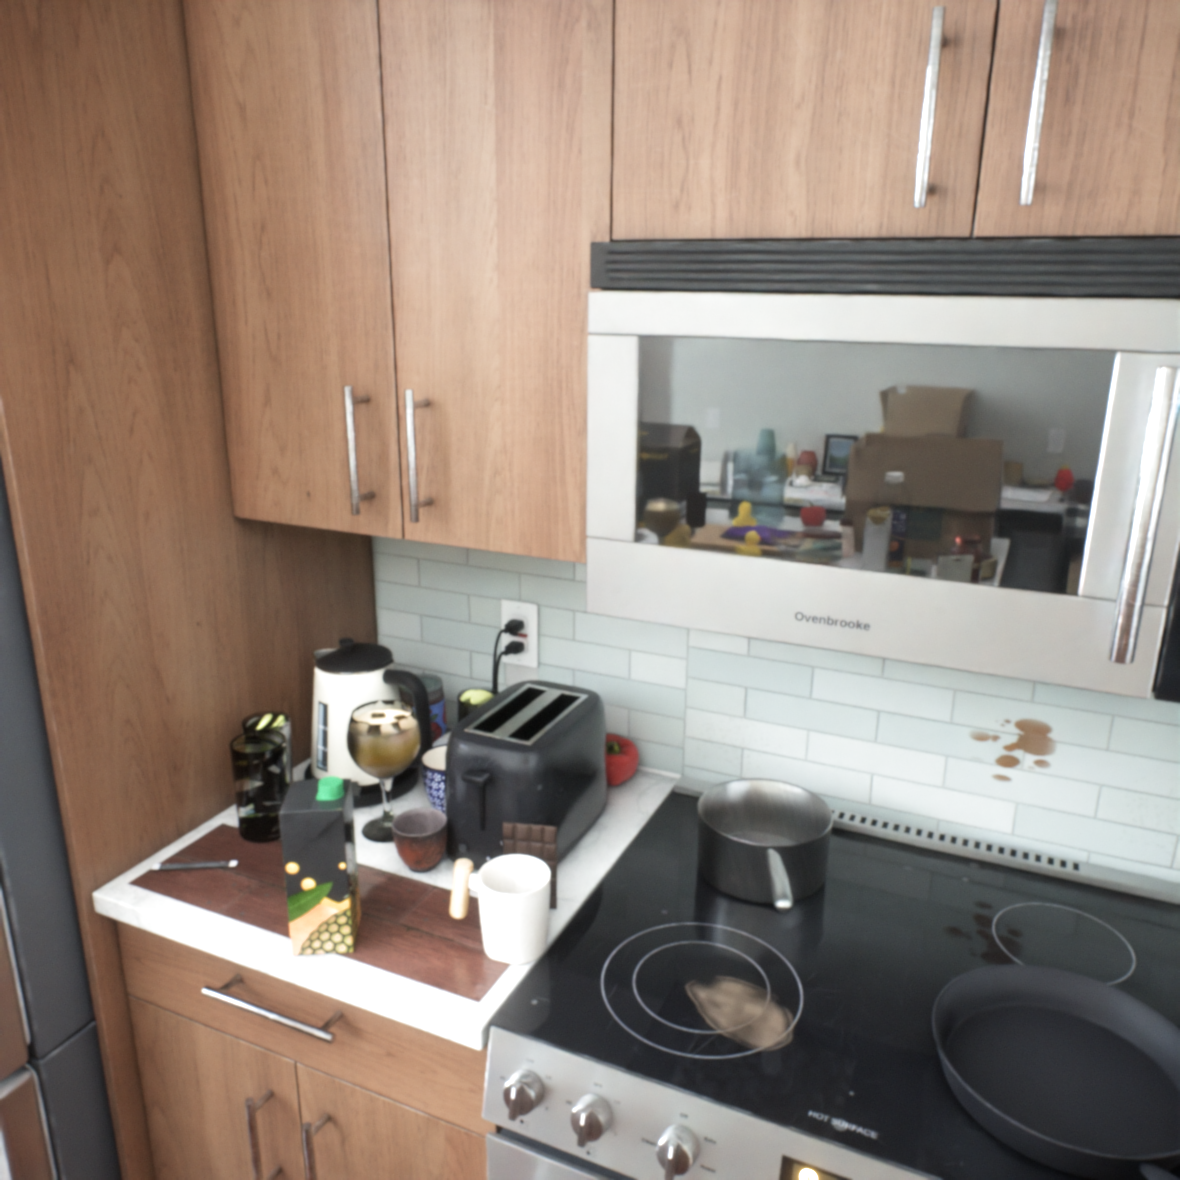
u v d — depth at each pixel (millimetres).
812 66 993
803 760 1554
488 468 1271
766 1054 1059
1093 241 878
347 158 1237
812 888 1326
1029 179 904
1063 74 908
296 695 1660
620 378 1091
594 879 1371
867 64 972
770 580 1081
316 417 1363
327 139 1241
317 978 1186
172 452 1359
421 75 1167
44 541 1201
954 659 1022
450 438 1283
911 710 1461
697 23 1026
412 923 1273
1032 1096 1001
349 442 1297
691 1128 1008
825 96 995
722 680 1575
